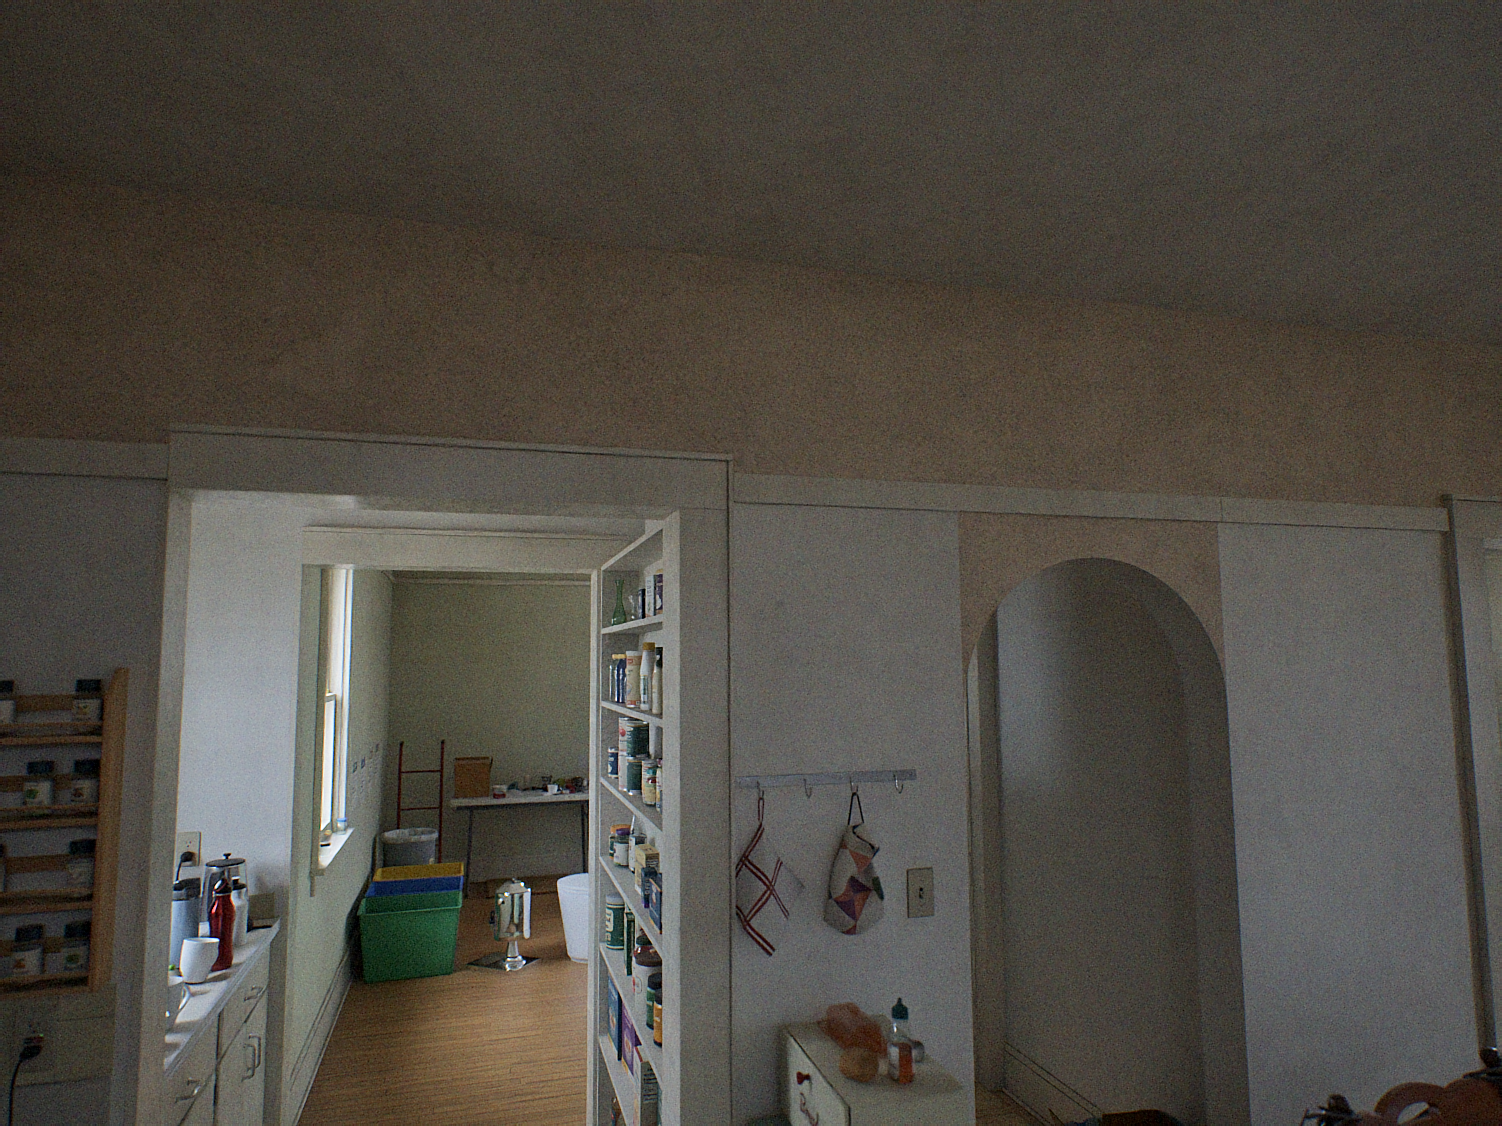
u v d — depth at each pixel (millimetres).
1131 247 2235
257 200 1974
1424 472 2849
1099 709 3370
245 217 1976
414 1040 4437
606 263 2188
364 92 1603
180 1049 2121
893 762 2272
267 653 3280
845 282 2358
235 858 3089
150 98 1615
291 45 1479
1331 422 2764
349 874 5323
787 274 2316
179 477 1877
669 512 2230
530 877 7640
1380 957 2629
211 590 3250
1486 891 2722
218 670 3232
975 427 2424
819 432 2300
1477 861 2739
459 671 7745
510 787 7505
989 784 3998
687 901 2081
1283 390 2724
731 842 2112
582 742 7971
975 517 2399
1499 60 1540
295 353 1979
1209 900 2613
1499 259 2320
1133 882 3179
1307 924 2570
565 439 2122
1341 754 2658
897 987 2221
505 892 5430
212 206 1960
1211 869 2608
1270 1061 2494
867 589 2296
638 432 2171
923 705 2309
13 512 1808
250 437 1920
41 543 1816
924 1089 1775
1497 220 2110
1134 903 3172
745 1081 2099
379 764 6920
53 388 1847
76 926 1726
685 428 2204
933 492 2352
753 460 2244
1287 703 2622
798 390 2294
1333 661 2682
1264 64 1546
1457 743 2784
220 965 2659
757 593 2216
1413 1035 2636
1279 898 2552
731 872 2105
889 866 2244
